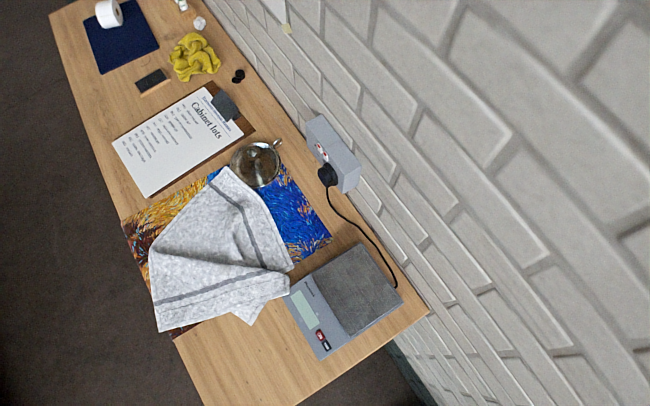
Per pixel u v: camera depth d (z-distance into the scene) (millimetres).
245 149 843
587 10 206
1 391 1467
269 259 806
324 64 607
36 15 2496
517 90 291
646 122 208
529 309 440
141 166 904
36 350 1552
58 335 1583
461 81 350
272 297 766
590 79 230
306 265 806
